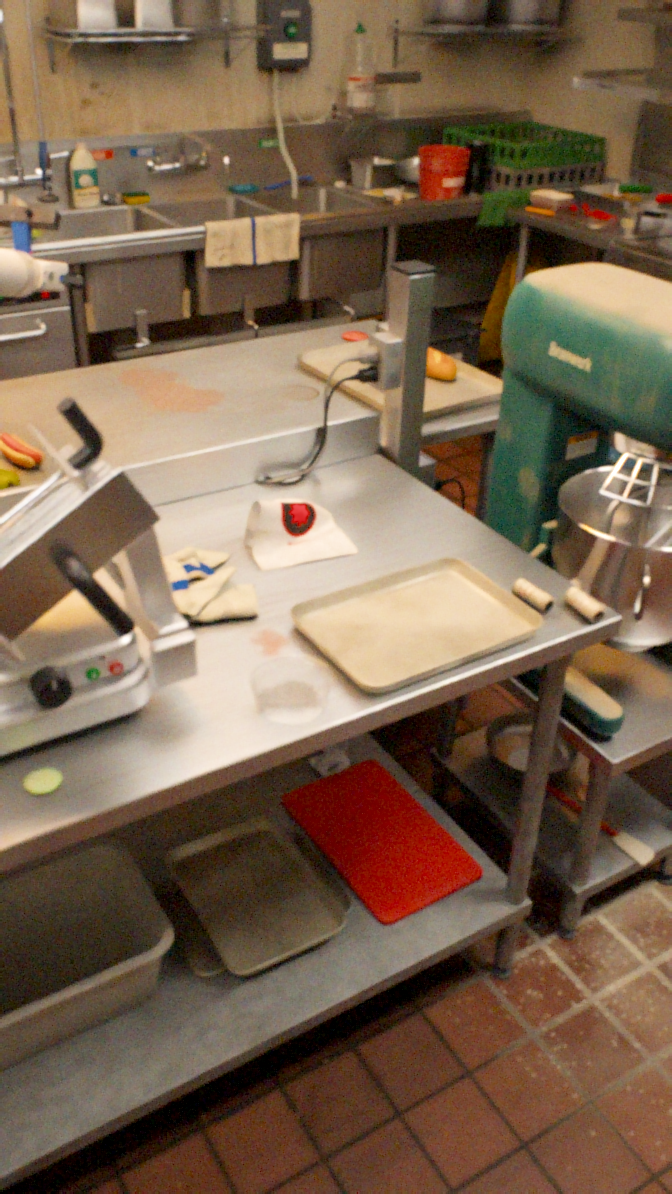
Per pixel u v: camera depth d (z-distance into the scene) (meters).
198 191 4.196
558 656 1.583
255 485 1.984
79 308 3.536
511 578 1.715
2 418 2.226
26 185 3.840
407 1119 1.855
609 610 1.640
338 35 4.241
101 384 2.410
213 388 2.407
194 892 1.967
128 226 4.004
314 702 1.419
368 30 4.299
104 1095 1.648
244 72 4.110
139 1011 1.778
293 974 1.850
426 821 2.163
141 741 1.344
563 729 1.943
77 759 1.311
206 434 2.182
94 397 2.341
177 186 4.141
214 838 2.069
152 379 2.446
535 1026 2.022
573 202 4.286
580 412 1.817
